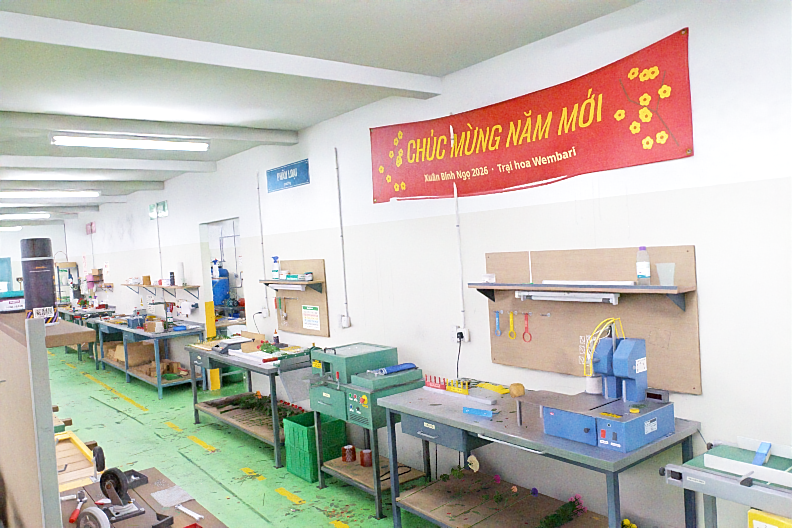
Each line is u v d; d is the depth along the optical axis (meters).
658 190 3.157
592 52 3.398
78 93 4.181
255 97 4.599
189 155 7.049
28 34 2.815
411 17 3.167
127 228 11.005
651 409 2.822
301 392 5.116
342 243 5.500
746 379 2.886
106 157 6.820
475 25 3.348
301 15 3.043
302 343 6.239
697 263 3.027
